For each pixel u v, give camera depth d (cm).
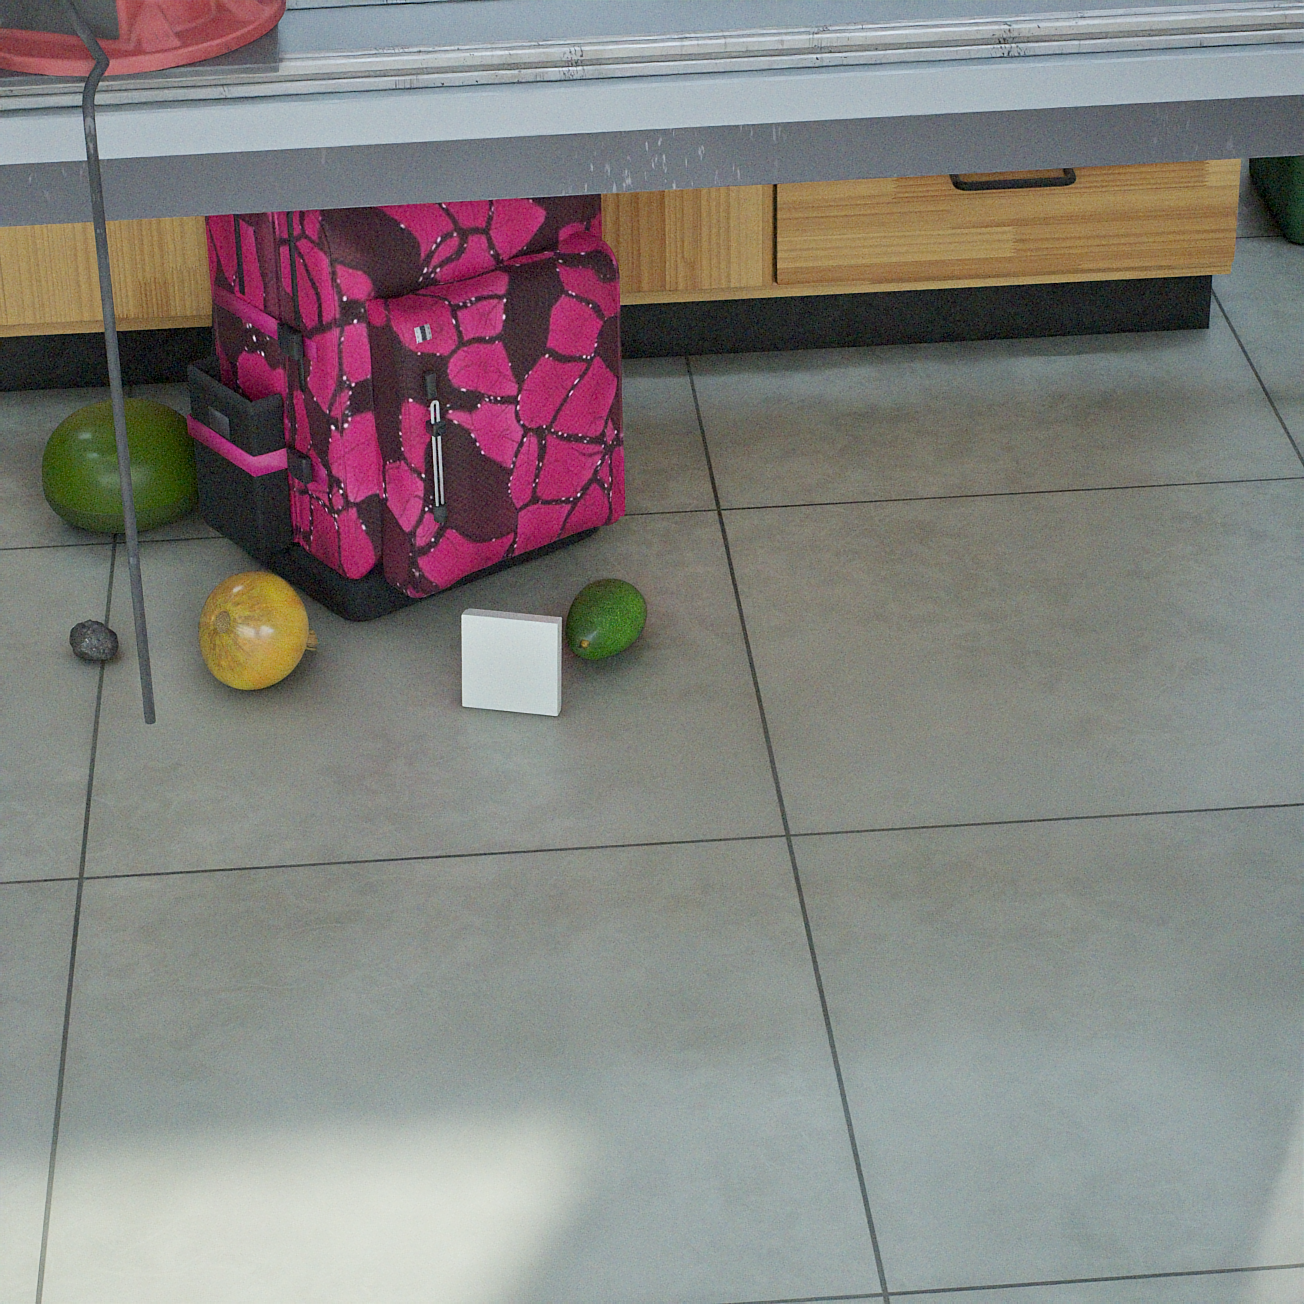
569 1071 276.7
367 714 323.8
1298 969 286.7
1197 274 383.9
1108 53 215.6
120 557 350.6
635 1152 267.8
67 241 369.0
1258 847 302.2
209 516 344.5
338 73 211.9
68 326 375.9
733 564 347.1
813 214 374.5
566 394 332.2
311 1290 254.7
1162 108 217.6
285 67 211.0
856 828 305.9
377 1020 283.0
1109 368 383.5
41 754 318.8
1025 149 218.0
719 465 365.4
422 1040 280.5
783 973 287.5
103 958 291.0
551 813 308.8
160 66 208.6
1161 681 326.3
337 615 339.7
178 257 370.9
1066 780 312.0
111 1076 277.2
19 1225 261.6
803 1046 279.0
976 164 218.2
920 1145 267.9
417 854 303.6
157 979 288.3
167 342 382.1
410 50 212.6
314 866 302.3
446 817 308.6
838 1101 272.8
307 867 302.2
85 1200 264.0
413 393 321.7
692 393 380.0
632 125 213.7
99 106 211.1
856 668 329.3
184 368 383.8
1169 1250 256.9
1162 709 322.0
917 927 292.8
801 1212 261.4
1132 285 388.3
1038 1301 252.3
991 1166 265.6
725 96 213.4
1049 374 382.5
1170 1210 260.8
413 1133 270.3
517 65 212.8
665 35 213.8
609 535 352.7
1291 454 365.2
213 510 343.4
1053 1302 252.2
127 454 214.9
